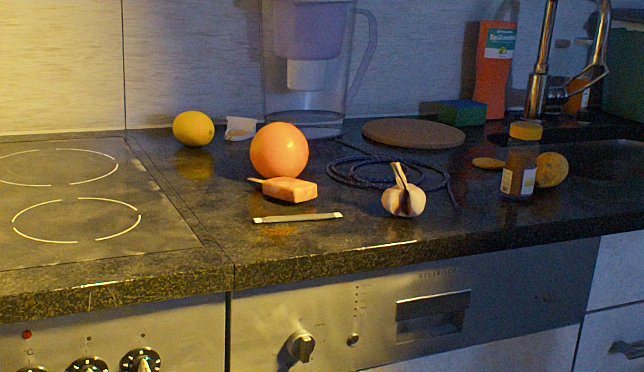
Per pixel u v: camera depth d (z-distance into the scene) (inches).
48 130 47.46
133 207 35.41
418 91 58.67
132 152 44.34
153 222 33.74
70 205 35.20
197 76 50.52
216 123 52.17
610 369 44.31
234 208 36.12
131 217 34.18
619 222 39.04
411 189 35.61
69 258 29.52
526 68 62.58
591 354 43.03
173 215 34.74
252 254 30.95
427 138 50.30
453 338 37.48
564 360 42.15
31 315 26.86
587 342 42.50
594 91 66.82
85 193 36.93
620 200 40.95
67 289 27.12
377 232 34.18
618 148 60.84
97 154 43.52
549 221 36.99
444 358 37.91
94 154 43.48
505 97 62.65
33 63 45.76
